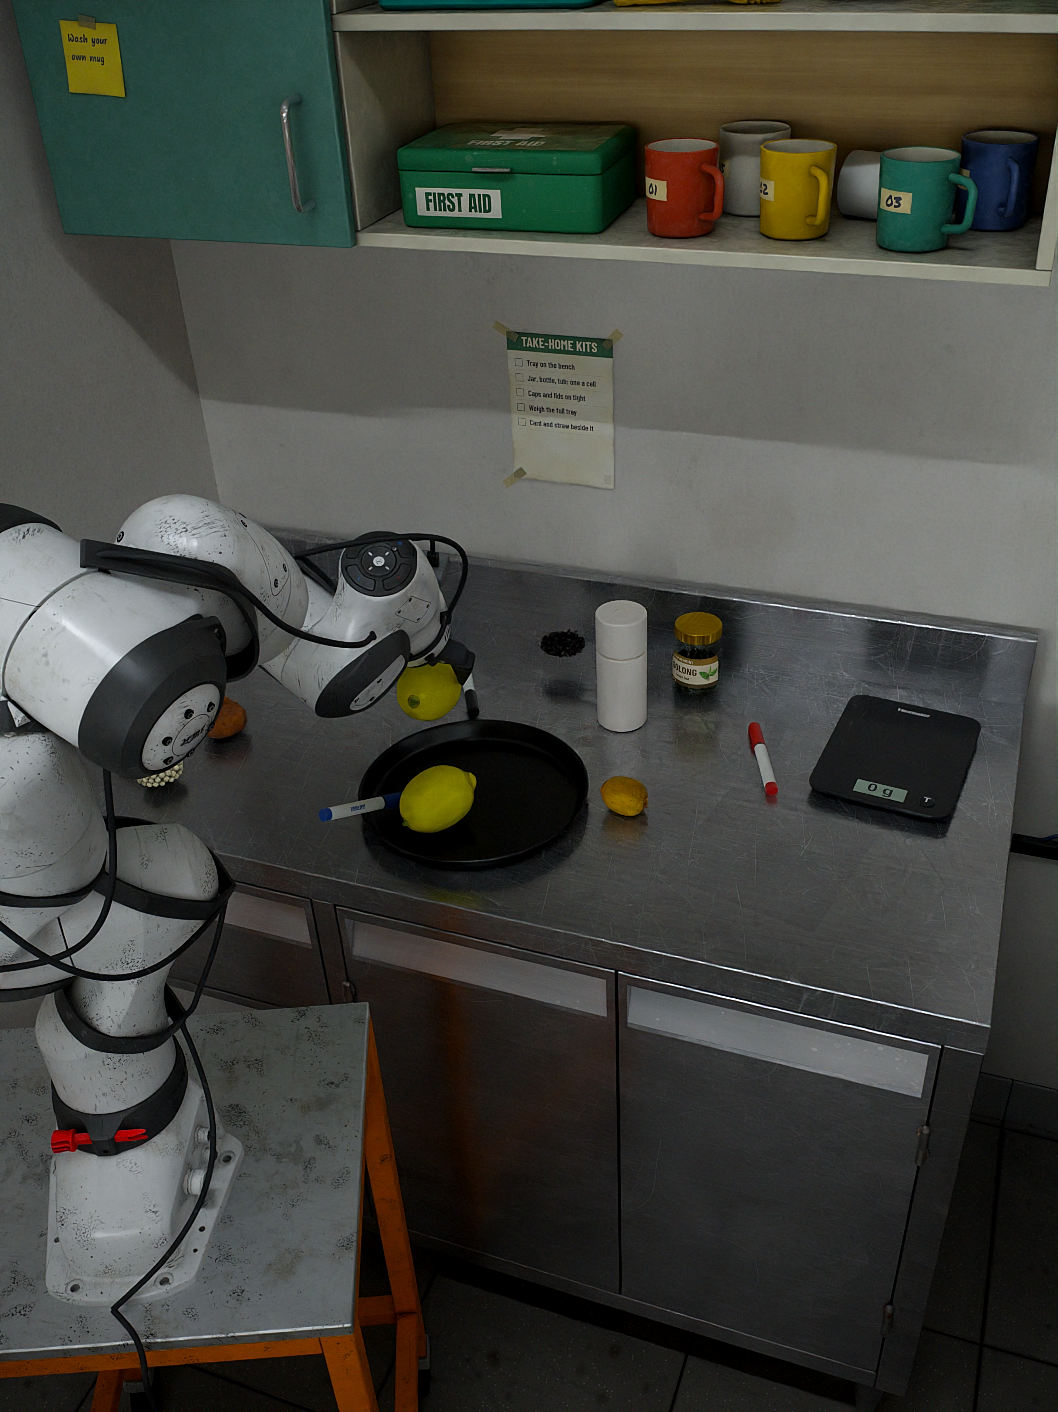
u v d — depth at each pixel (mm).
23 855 871
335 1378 1162
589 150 1364
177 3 1366
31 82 1477
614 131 1446
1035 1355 1836
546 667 1833
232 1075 1352
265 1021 1412
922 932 1369
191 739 829
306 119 1387
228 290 1832
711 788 1588
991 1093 2149
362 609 1170
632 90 1492
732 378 1645
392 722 1736
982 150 1310
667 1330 1895
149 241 1779
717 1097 1455
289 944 1577
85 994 1115
